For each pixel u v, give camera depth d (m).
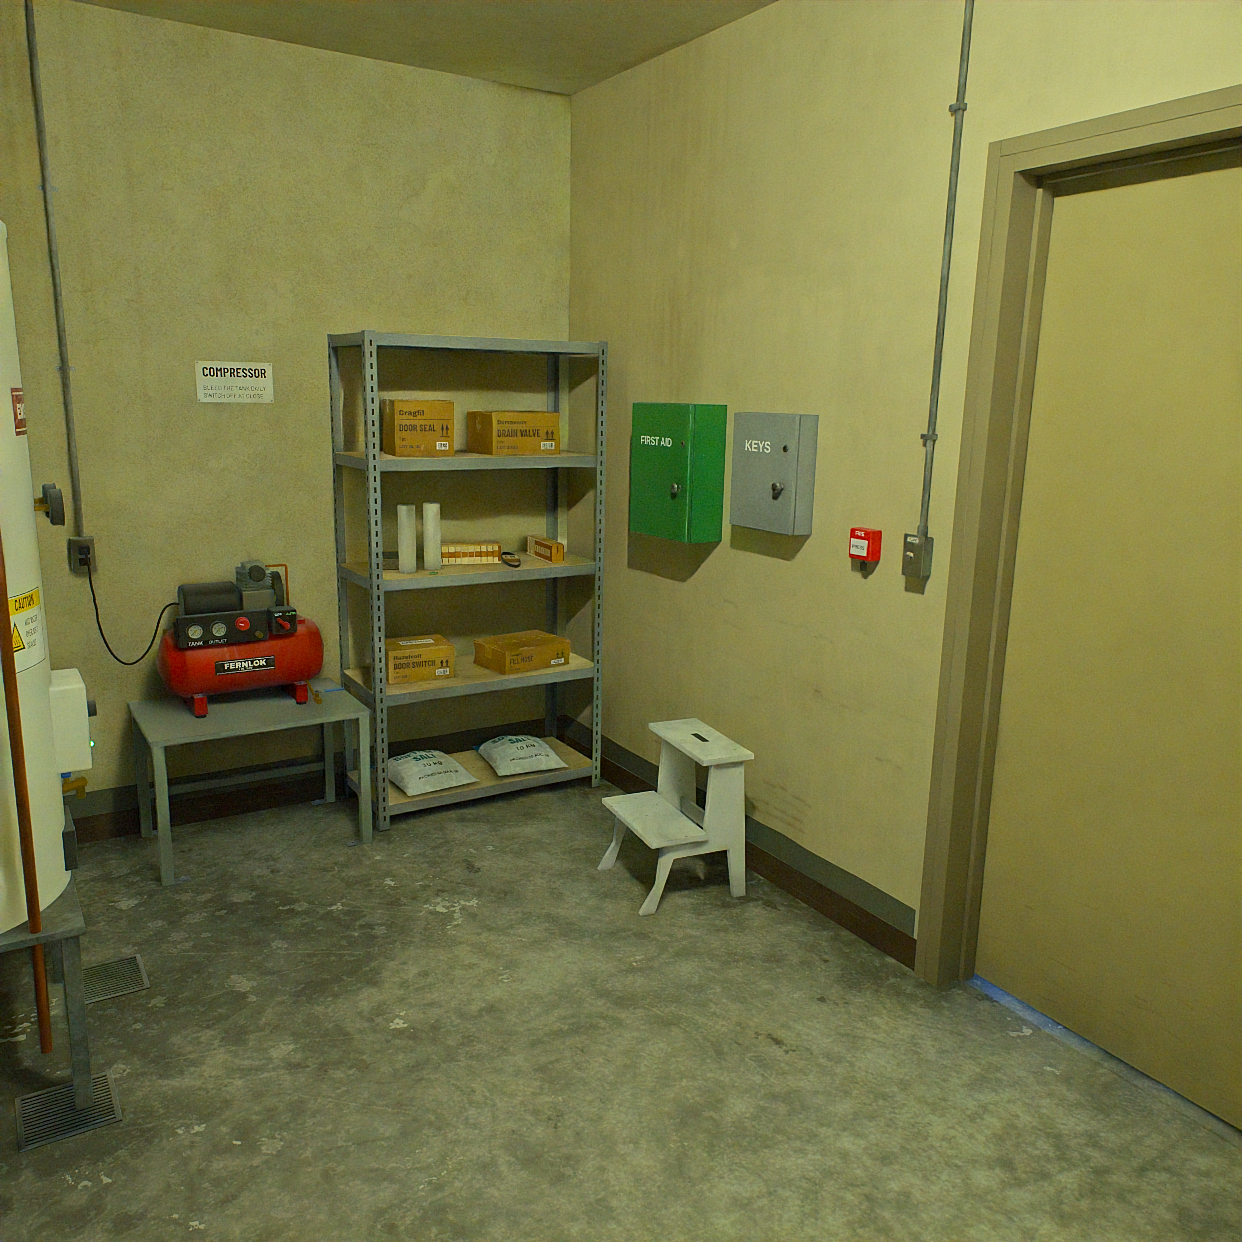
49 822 2.428
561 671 4.214
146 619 3.765
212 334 3.697
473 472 4.303
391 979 2.967
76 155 3.393
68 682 2.482
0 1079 2.530
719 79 3.426
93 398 3.546
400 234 3.967
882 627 3.037
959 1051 2.696
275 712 3.695
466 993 2.905
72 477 3.559
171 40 3.469
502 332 4.252
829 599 3.214
